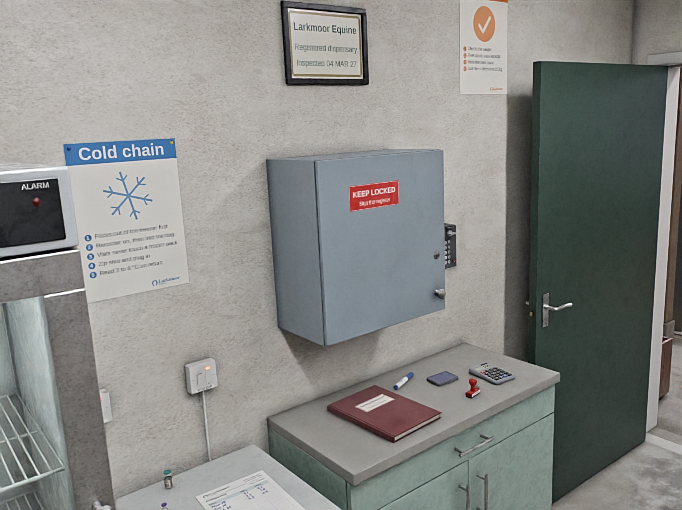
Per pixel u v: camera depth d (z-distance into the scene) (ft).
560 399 9.310
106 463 3.423
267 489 5.576
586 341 9.539
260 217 6.256
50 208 3.046
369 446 5.927
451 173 7.955
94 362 3.306
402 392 7.079
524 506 7.431
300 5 6.161
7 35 4.655
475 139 8.158
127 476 5.737
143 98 5.357
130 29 5.210
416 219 6.408
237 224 6.102
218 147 5.862
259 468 5.936
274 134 6.227
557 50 9.027
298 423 6.458
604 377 10.040
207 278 5.977
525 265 9.255
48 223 3.050
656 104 9.847
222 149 5.891
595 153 8.966
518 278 9.188
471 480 6.683
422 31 7.303
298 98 6.348
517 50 8.453
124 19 5.169
